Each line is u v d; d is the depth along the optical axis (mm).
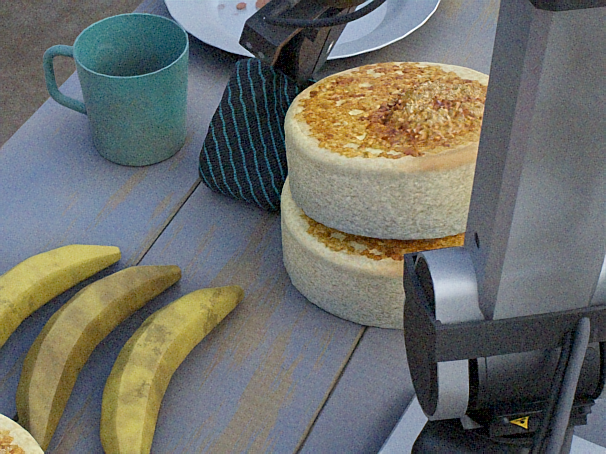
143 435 720
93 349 790
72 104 973
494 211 513
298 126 791
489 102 501
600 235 519
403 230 751
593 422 724
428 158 732
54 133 990
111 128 926
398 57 1029
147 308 830
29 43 2450
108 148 944
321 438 732
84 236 891
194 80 1030
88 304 794
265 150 887
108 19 952
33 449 678
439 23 1062
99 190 930
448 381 564
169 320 777
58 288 831
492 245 523
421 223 747
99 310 792
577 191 498
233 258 860
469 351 556
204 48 1066
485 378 568
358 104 803
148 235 886
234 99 884
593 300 555
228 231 882
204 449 736
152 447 740
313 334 799
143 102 903
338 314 806
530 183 493
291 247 815
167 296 837
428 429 607
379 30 1030
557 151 481
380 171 736
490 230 521
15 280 817
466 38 1041
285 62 865
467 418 602
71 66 2374
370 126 775
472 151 732
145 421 726
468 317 554
